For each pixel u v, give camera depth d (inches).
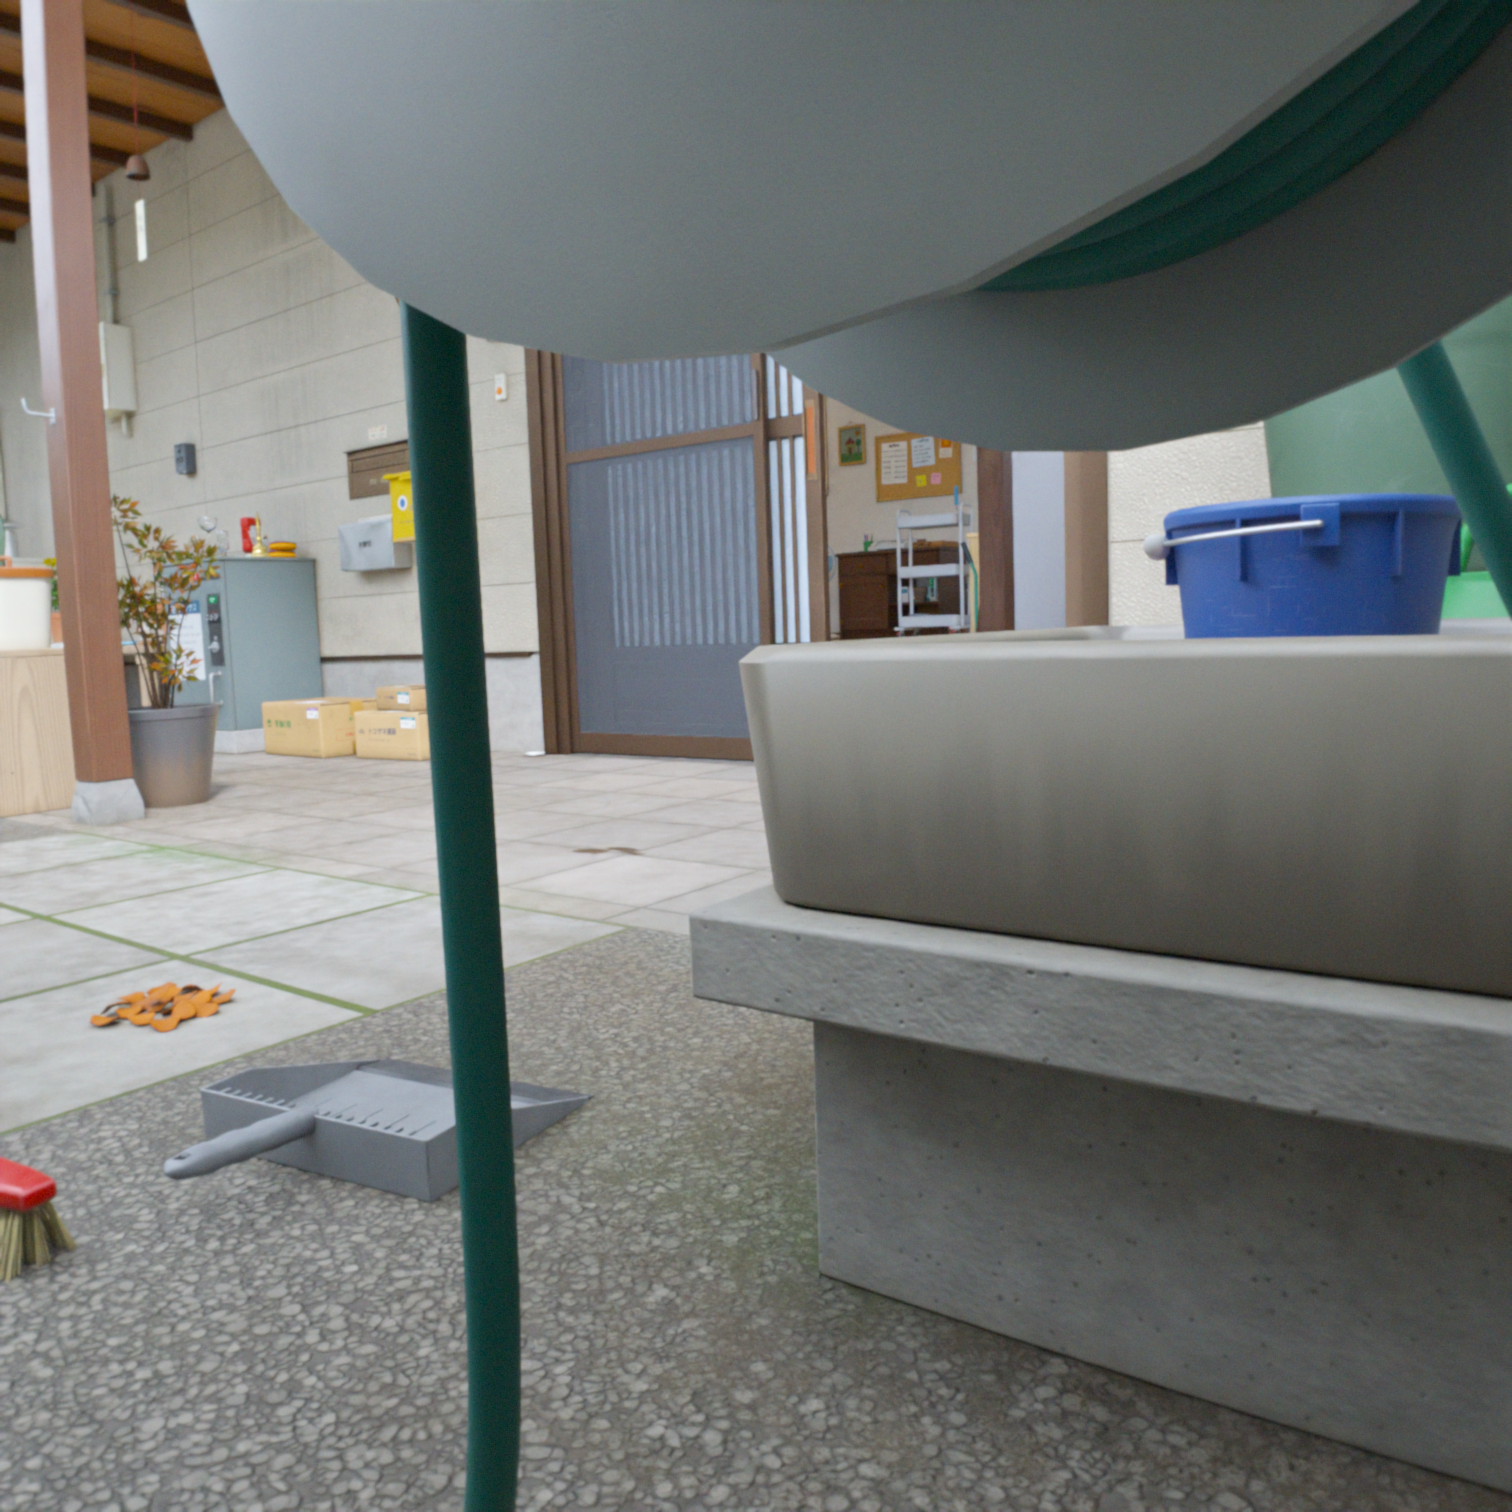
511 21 7.83
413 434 11.22
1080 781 22.38
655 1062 44.32
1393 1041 18.67
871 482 349.58
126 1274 29.94
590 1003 51.62
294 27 9.24
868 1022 24.66
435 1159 33.77
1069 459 110.98
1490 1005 18.63
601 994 52.85
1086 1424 23.17
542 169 7.81
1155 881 21.89
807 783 26.13
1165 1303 23.91
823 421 129.63
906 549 324.90
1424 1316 20.93
